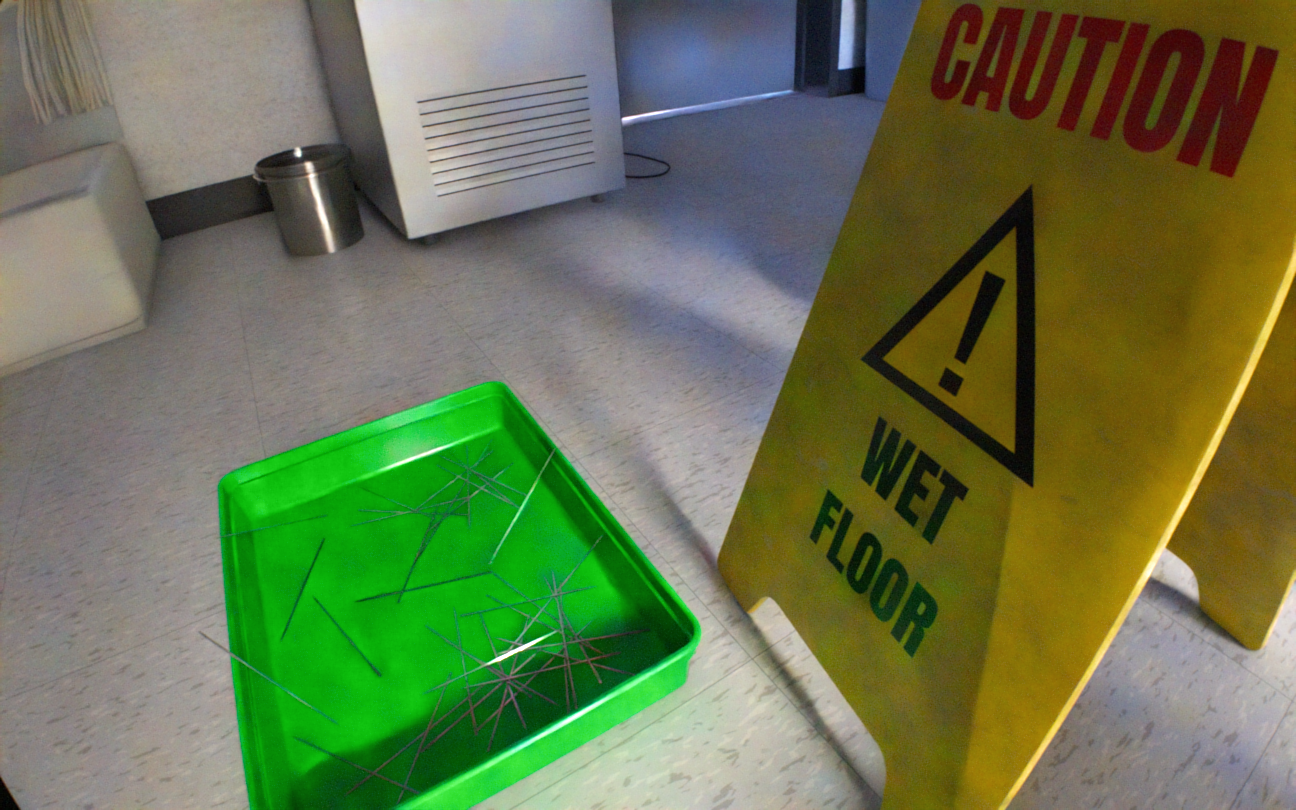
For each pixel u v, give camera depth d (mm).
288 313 1092
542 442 674
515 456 734
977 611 338
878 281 399
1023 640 313
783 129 2054
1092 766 416
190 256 1383
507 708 481
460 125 1227
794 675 497
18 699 473
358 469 706
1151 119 251
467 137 1244
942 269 356
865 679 415
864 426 413
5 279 913
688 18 2218
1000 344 324
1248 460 408
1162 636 496
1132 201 261
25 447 793
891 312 390
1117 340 270
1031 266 307
